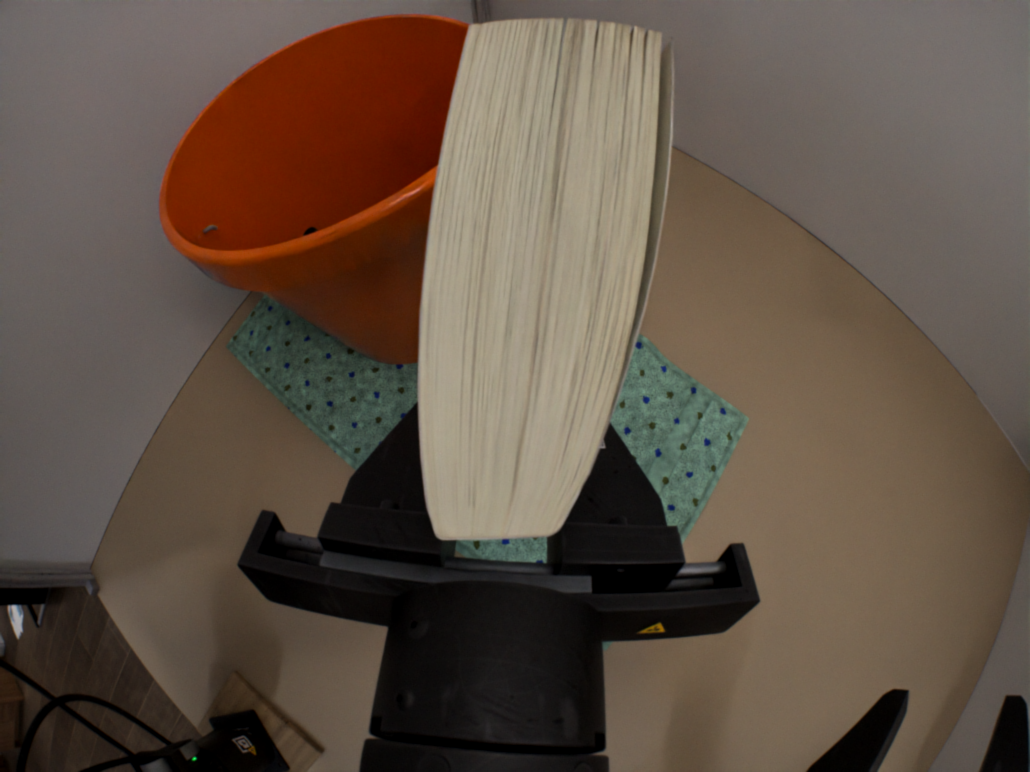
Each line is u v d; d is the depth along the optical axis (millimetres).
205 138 248
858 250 447
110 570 407
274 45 301
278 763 325
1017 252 221
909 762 254
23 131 132
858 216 407
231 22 242
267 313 491
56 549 335
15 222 169
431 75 300
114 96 196
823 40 254
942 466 388
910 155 280
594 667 82
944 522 365
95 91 175
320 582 99
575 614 88
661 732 340
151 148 266
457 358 81
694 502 405
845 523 386
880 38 200
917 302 418
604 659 370
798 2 235
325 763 340
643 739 339
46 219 200
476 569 113
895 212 354
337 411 450
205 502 432
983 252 271
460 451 85
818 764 112
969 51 123
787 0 241
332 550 108
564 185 73
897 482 391
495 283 77
